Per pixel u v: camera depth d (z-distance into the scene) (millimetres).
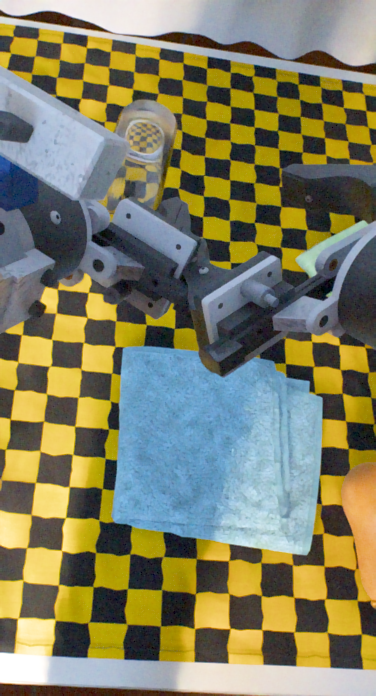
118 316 769
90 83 908
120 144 287
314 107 952
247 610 658
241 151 898
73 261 361
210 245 828
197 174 871
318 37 984
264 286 342
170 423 707
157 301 391
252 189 874
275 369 754
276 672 639
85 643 624
